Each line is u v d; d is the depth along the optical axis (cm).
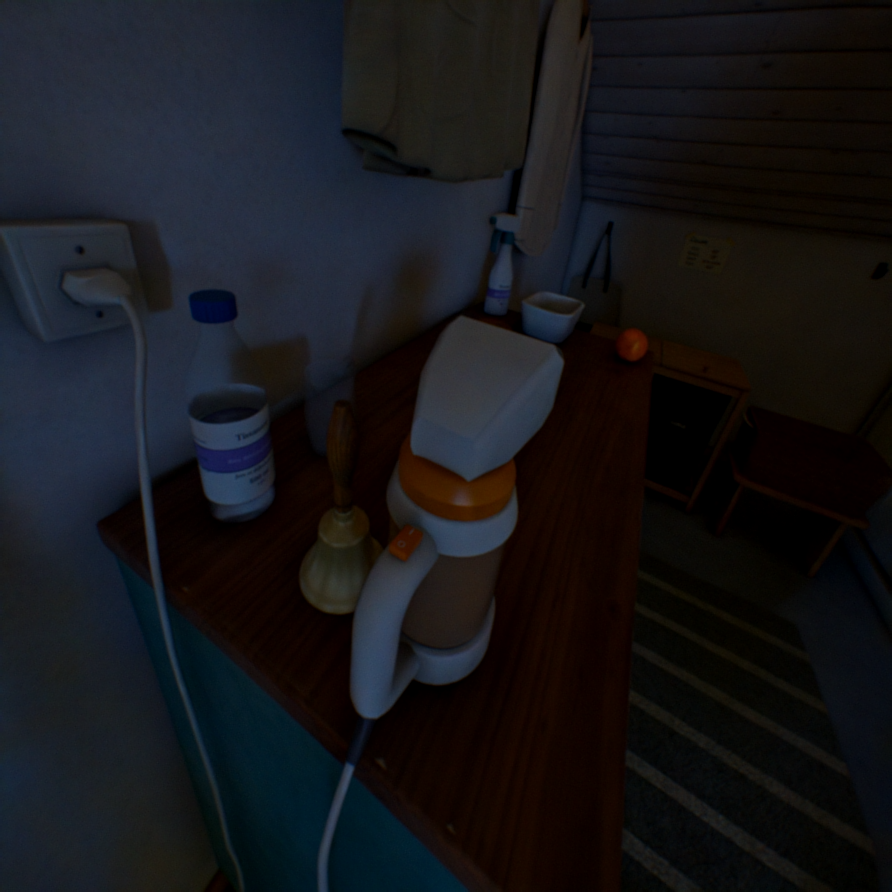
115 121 32.7
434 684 28.6
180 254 39.7
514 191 120.8
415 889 29.1
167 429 43.5
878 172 146.7
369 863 32.5
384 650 20.1
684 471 190.5
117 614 44.8
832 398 199.7
